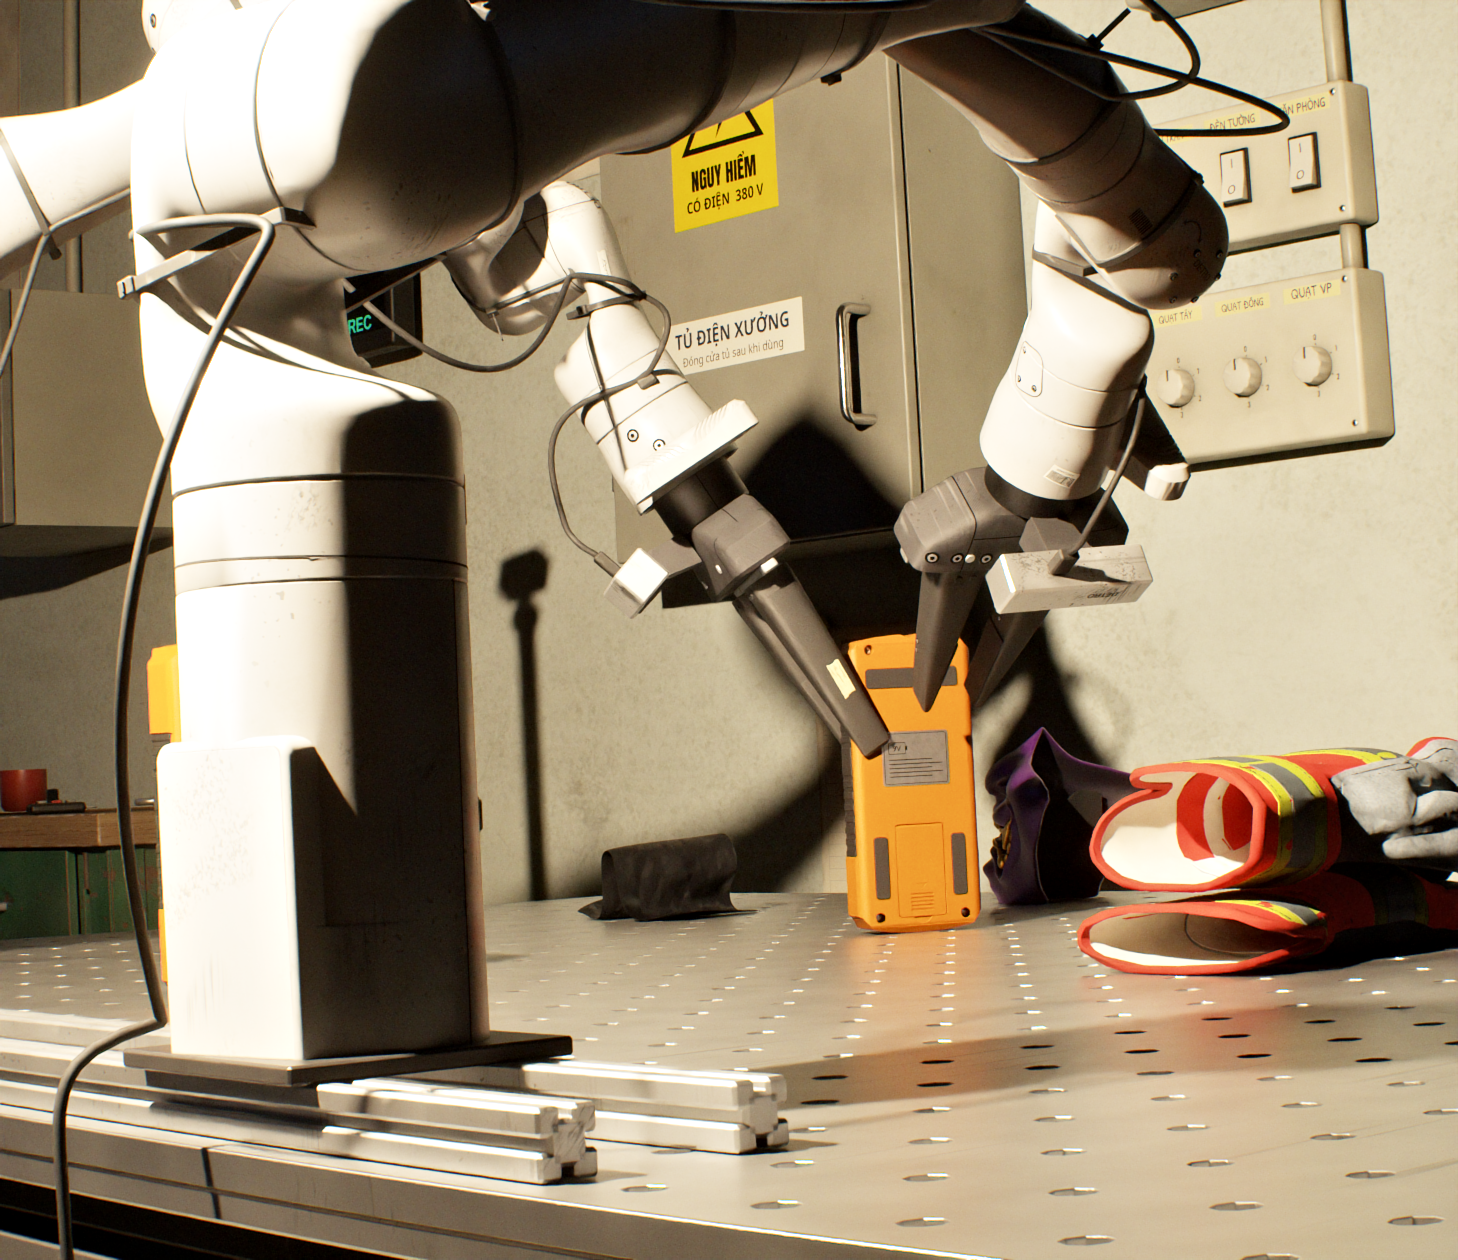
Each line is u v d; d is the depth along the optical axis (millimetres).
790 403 2699
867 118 2621
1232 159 2457
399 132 861
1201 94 2540
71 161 1498
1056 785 2133
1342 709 2429
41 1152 940
